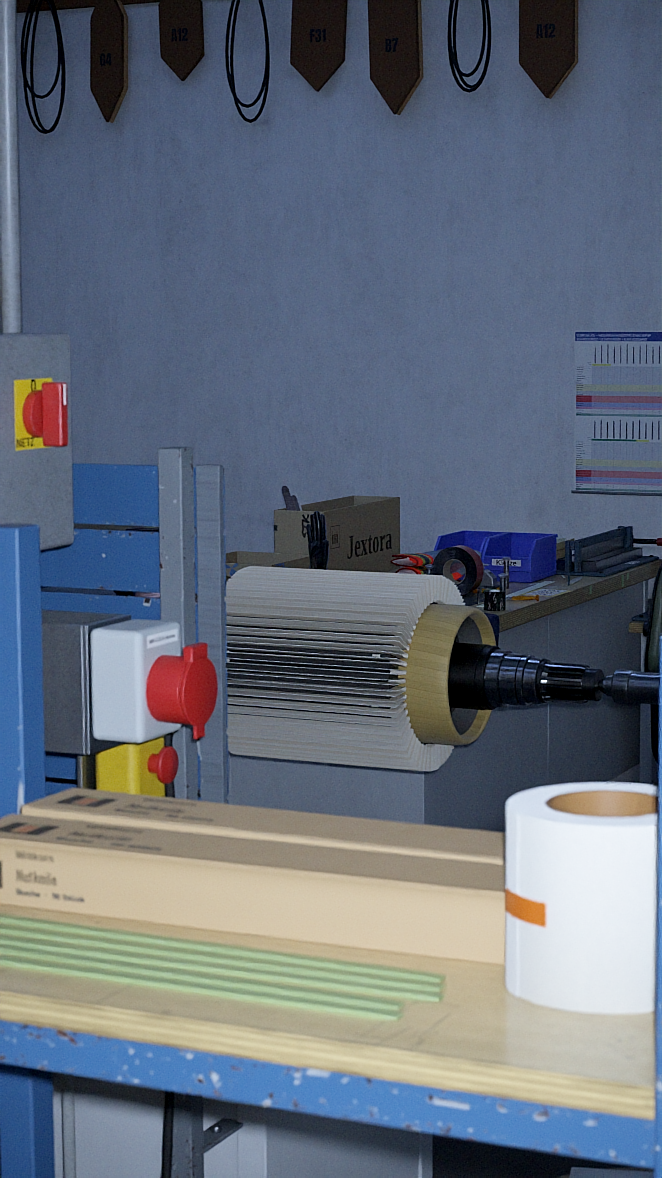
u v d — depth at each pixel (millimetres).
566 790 1523
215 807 1800
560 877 1433
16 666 1893
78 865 1673
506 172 7542
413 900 1562
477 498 7717
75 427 8374
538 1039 1386
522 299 7568
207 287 8073
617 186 7383
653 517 7455
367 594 4495
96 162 8212
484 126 7558
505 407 7636
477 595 6329
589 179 7421
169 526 2565
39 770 1924
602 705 7051
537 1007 1448
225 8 7921
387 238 7753
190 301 8109
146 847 1669
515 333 7592
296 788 5989
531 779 6526
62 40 8150
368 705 4429
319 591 4539
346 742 4488
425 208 7681
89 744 2291
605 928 1426
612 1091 1310
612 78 7350
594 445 7515
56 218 8311
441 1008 1448
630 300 7407
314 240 7872
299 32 7755
